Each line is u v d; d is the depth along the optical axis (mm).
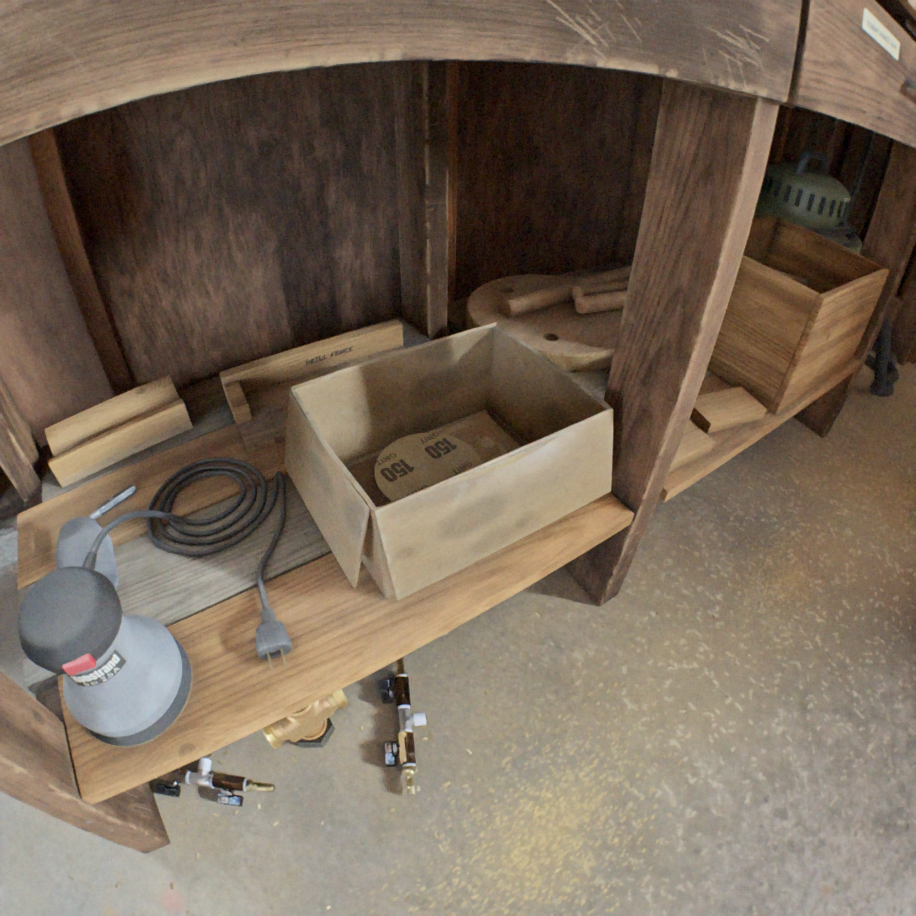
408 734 587
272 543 552
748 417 706
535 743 596
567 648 688
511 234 1104
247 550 552
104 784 365
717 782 546
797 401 760
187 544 553
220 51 128
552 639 698
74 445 647
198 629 482
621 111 1030
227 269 826
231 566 537
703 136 338
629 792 547
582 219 1182
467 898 469
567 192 1107
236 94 651
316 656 467
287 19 131
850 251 776
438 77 592
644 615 721
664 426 507
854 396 1133
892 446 997
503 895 471
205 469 635
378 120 796
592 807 537
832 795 510
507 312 841
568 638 699
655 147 379
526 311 850
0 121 102
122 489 615
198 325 857
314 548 556
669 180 384
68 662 319
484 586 524
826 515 851
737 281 696
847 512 855
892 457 970
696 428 673
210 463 649
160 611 494
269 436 667
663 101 350
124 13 103
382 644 478
